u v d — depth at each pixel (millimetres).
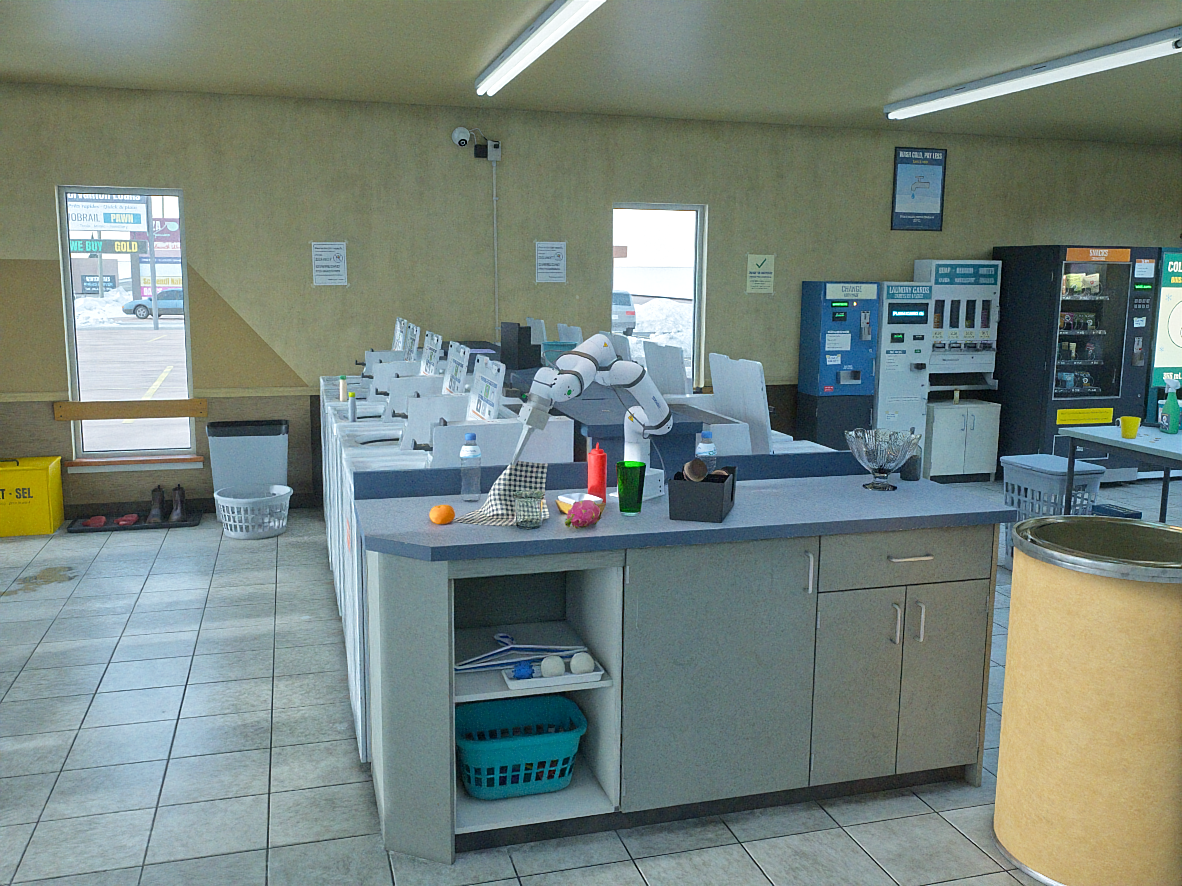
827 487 3450
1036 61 5287
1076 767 2706
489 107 6984
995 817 3019
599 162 7282
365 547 2769
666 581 2902
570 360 2995
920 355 7829
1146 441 4804
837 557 3046
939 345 7964
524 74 5790
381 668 2844
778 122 7536
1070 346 8001
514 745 2948
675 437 3455
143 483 6759
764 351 7857
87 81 6160
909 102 6456
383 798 2905
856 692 3136
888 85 6007
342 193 6833
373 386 5436
